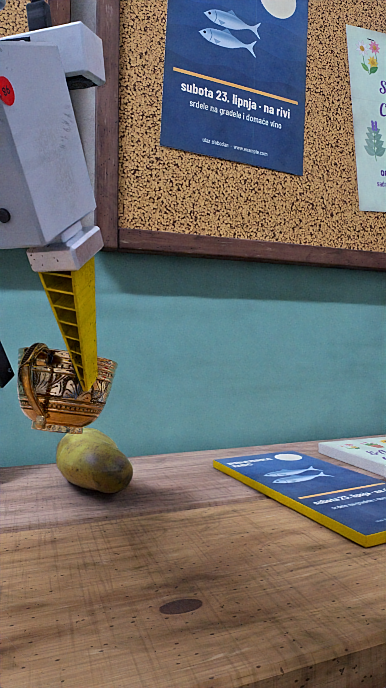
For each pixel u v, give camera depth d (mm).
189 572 245
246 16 579
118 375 530
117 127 510
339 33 633
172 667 171
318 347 628
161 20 540
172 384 553
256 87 583
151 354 544
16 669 169
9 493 378
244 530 302
